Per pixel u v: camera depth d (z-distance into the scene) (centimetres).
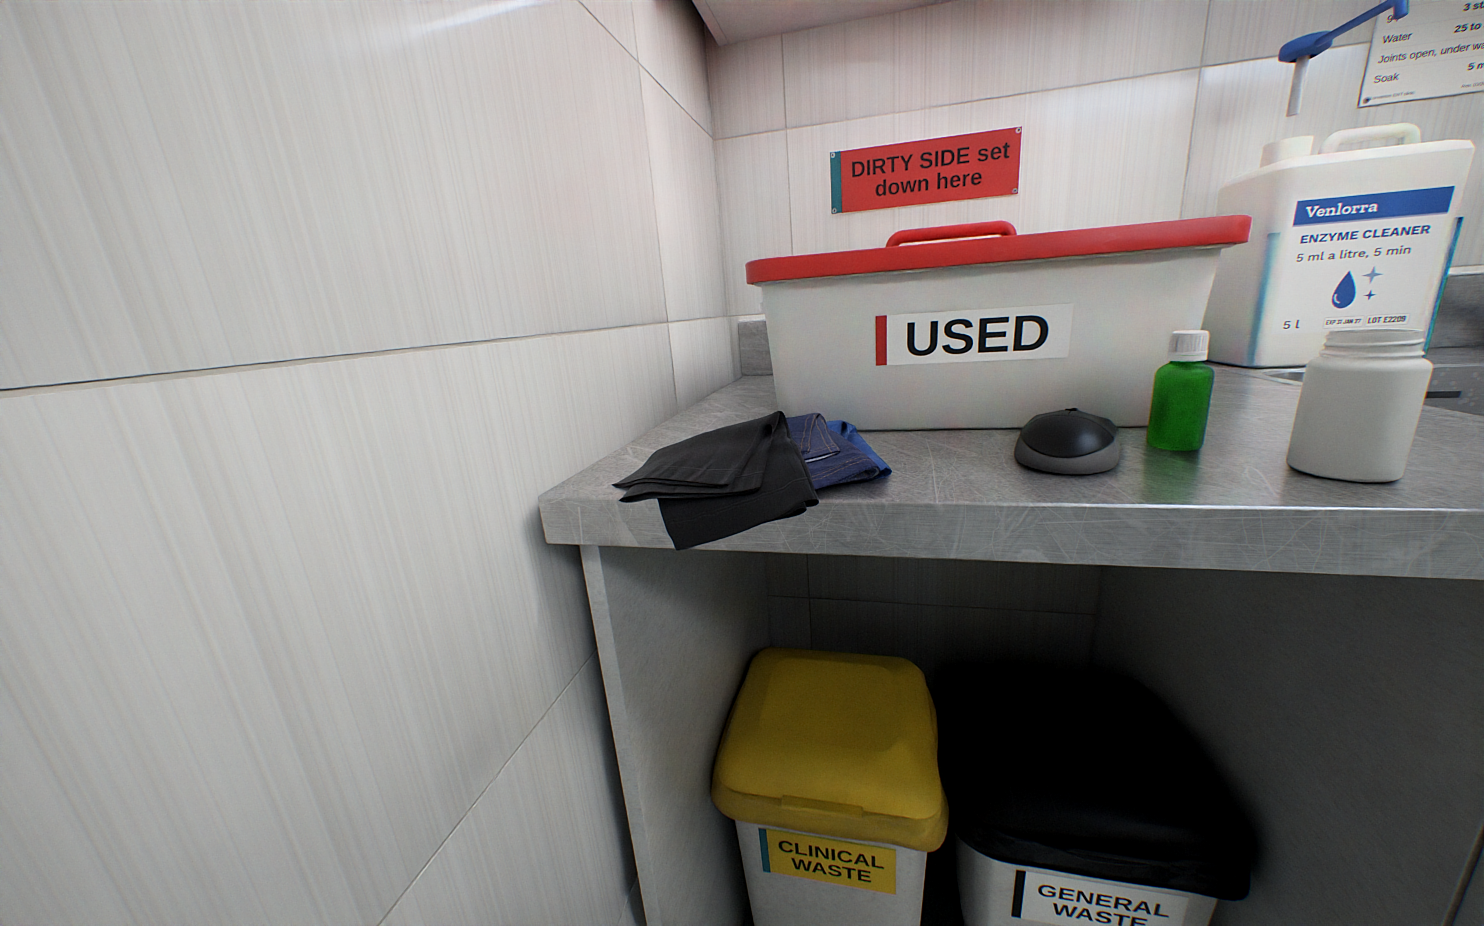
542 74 41.3
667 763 55.2
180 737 19.3
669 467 37.3
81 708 16.9
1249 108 71.0
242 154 21.5
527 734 38.7
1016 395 44.4
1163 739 63.6
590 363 47.9
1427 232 58.9
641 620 49.4
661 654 54.0
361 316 26.4
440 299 31.3
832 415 48.4
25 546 15.9
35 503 16.1
